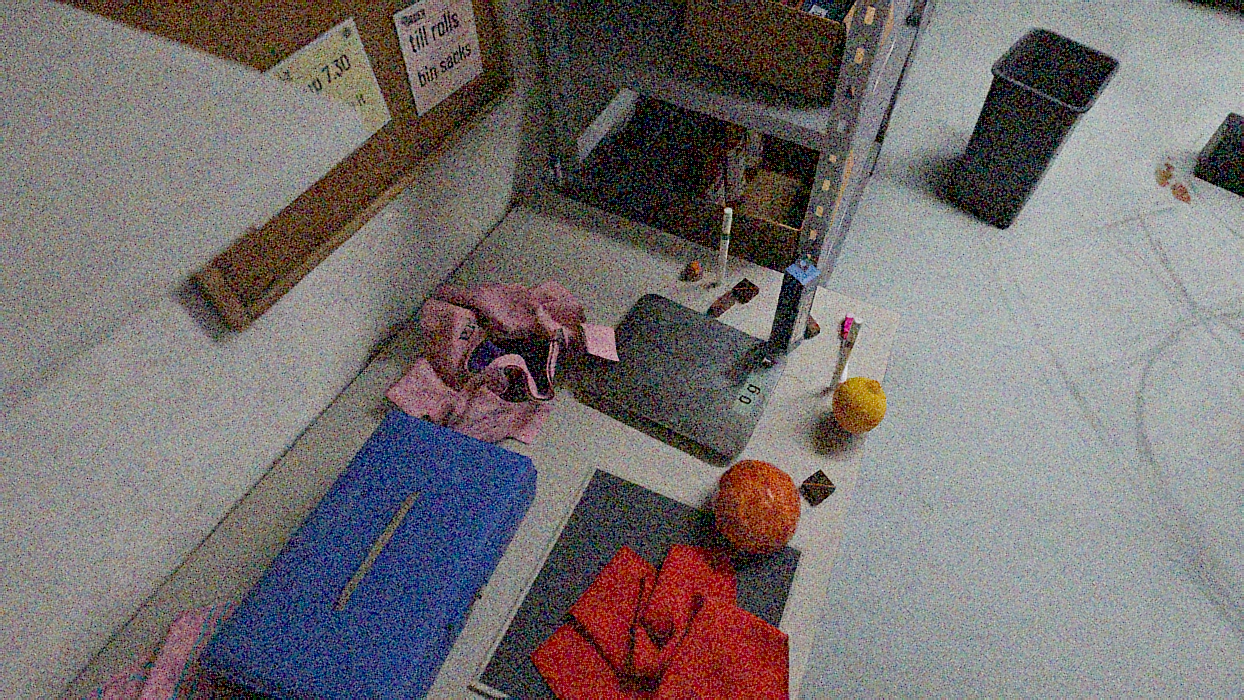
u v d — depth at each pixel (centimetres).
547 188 112.8
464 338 80.3
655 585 67.0
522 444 77.2
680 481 76.6
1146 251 226.1
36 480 51.1
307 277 69.8
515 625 64.6
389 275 81.9
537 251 96.8
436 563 60.2
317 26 59.9
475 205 94.4
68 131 26.9
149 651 60.2
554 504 73.1
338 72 63.3
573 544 70.2
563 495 73.9
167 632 61.3
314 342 73.7
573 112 101.1
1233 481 170.8
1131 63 313.3
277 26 56.3
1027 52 220.2
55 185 25.0
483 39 82.3
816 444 81.7
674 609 64.6
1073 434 174.6
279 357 69.7
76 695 57.5
